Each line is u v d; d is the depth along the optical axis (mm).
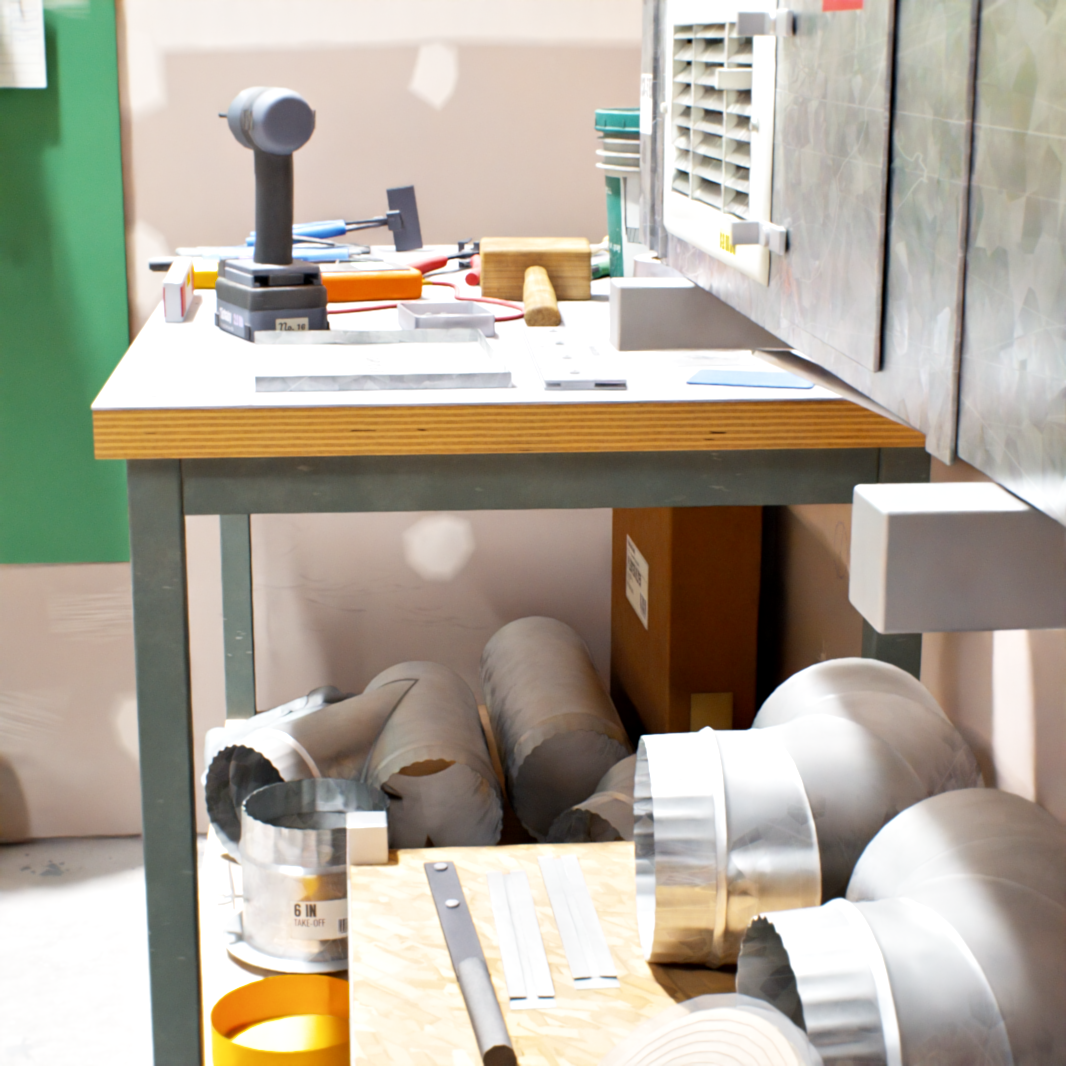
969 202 703
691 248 1254
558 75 2765
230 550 2731
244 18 2709
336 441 1536
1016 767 1538
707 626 2303
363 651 2926
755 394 1572
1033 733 1498
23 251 2740
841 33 859
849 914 1069
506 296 2126
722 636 2308
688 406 1555
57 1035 2386
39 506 2822
